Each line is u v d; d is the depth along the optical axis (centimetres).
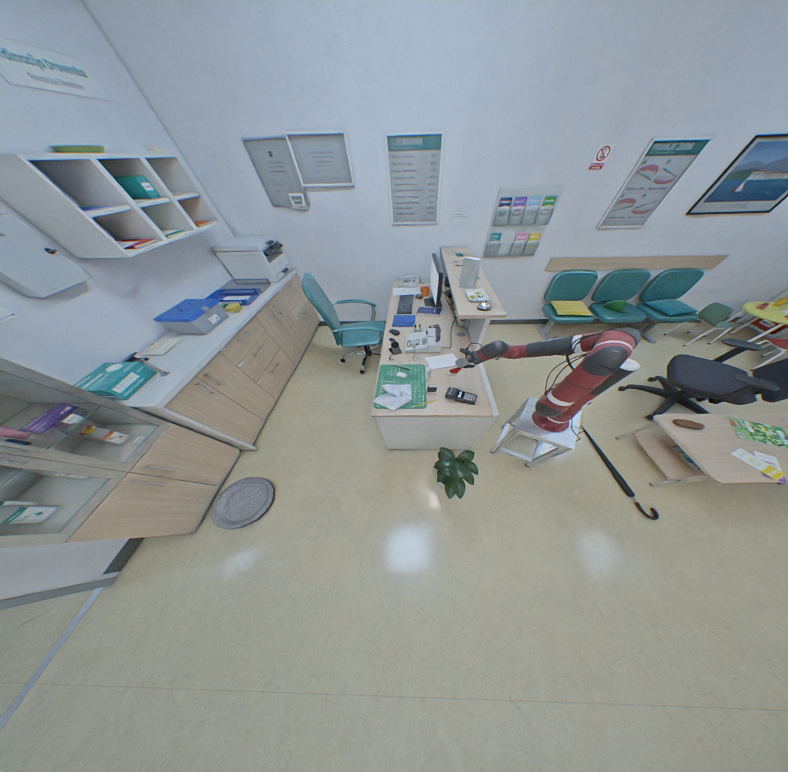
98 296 123.2
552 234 211.2
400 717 95.8
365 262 236.7
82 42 117.3
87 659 108.7
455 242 218.4
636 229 206.8
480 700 98.3
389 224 205.6
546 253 226.5
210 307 154.5
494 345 99.3
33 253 97.9
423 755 89.6
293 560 133.7
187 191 151.9
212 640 112.2
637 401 211.3
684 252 224.0
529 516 147.1
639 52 128.3
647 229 206.7
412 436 152.5
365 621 115.6
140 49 129.4
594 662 104.9
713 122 150.6
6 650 111.3
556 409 96.1
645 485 159.0
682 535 138.2
